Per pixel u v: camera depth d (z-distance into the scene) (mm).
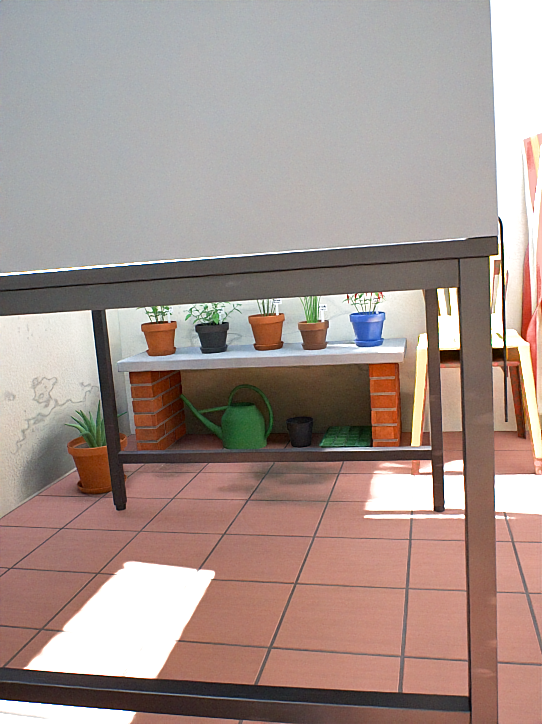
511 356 2562
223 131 854
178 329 3359
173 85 857
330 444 2922
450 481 2464
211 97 850
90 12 862
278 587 1774
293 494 2458
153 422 3066
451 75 790
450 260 840
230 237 874
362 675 1374
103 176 895
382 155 820
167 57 852
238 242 873
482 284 837
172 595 1773
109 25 860
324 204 843
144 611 1699
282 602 1695
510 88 2818
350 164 829
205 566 1929
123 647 1542
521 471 2507
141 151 879
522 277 2932
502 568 1778
